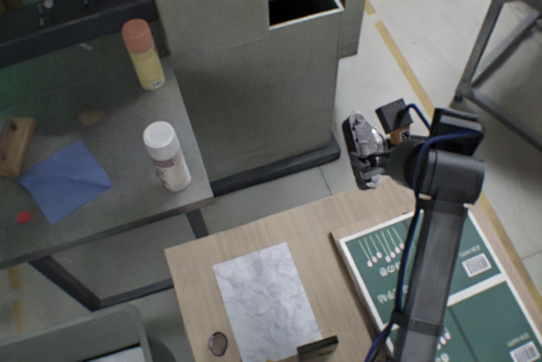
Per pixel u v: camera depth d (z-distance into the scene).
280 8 2.275
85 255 2.110
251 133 1.968
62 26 1.239
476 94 2.294
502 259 1.129
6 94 1.407
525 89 2.441
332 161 2.284
